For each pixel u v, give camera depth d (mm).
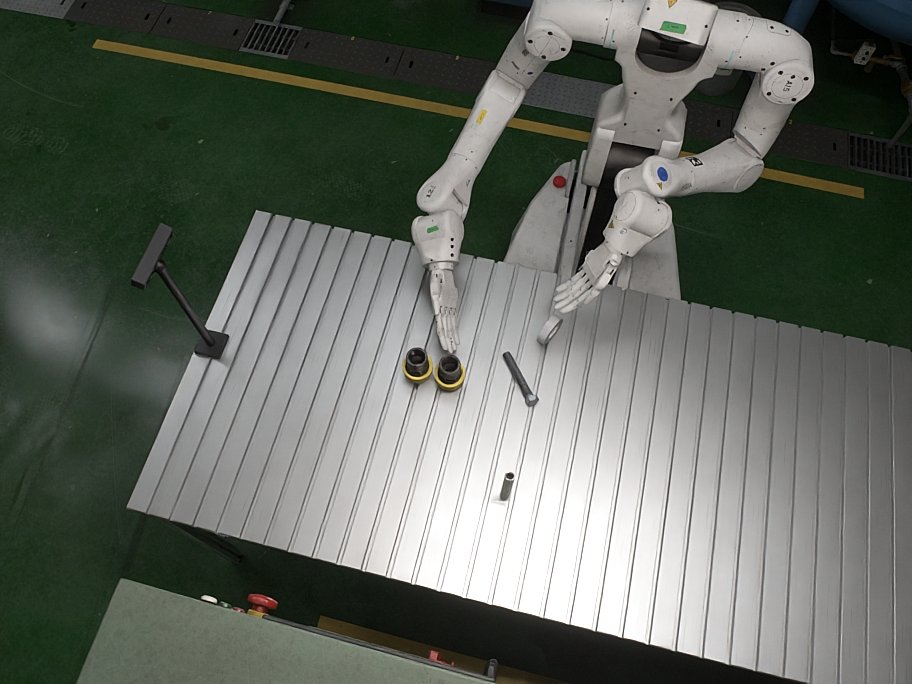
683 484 1511
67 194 2749
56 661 2042
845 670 1355
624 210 1425
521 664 2044
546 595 1427
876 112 2936
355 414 1577
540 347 1647
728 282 2586
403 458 1535
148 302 2546
